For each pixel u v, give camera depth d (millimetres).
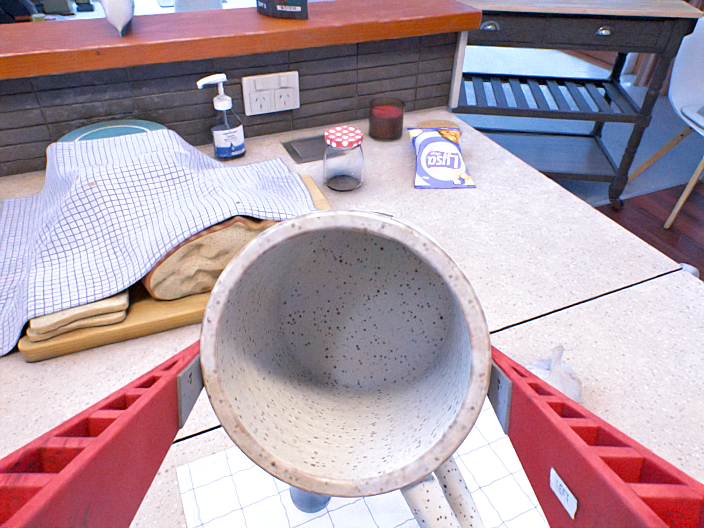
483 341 146
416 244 146
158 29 957
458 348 178
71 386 588
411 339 229
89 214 714
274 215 653
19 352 627
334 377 233
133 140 892
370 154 1059
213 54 949
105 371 606
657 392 595
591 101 3776
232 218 635
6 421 552
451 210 895
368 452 170
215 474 507
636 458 100
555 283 745
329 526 469
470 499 208
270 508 481
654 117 3555
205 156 966
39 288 639
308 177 930
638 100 3802
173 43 912
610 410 574
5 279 730
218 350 156
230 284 153
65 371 605
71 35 913
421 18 1076
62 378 597
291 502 486
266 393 183
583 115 2357
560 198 933
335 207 897
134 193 736
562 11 2073
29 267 680
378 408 208
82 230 707
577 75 4226
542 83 2735
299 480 156
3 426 547
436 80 1211
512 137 2874
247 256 151
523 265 777
